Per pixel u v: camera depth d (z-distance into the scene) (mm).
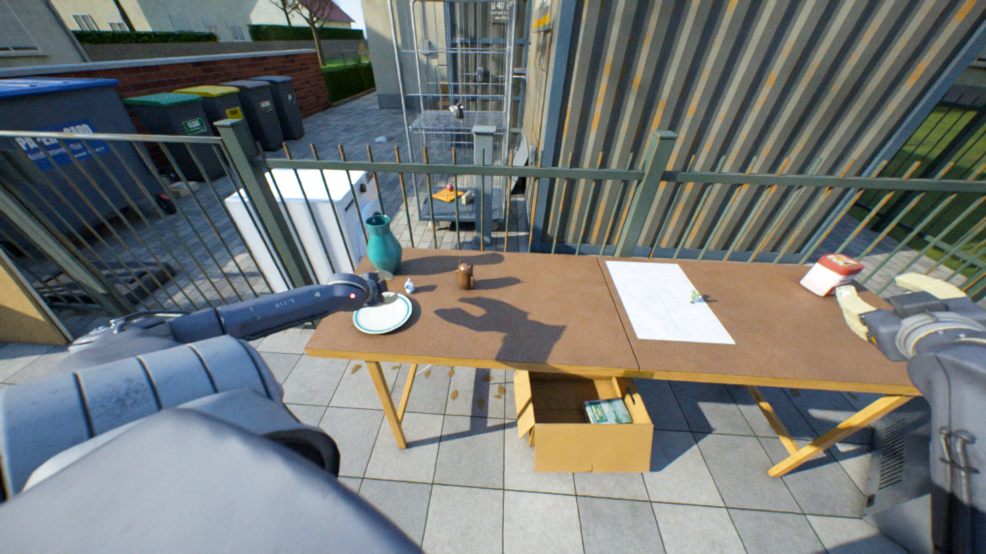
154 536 82
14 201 1395
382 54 7059
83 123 2414
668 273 1218
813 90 1810
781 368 871
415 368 1495
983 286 1331
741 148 2032
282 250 1461
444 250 1333
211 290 2221
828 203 2222
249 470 95
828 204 2227
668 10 1634
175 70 4121
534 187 2638
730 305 1076
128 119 2696
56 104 2260
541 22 2624
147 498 89
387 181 3907
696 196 2255
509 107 2208
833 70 1760
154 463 96
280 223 1389
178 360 188
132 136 1191
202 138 1178
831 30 1651
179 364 186
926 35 1637
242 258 2540
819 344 942
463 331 969
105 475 93
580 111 1960
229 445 101
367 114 7179
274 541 82
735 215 2326
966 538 288
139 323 463
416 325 987
